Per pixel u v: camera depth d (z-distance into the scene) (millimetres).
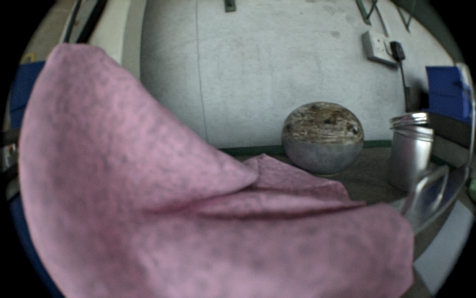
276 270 62
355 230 71
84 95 67
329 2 235
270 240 82
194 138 137
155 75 365
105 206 74
